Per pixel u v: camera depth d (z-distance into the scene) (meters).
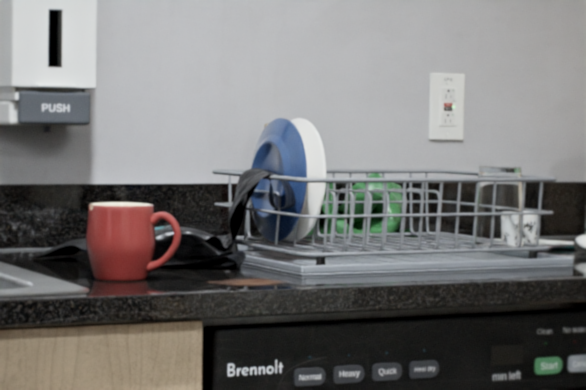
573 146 2.955
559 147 2.941
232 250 2.442
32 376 1.875
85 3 2.399
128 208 2.025
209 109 2.626
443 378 2.116
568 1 2.933
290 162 2.313
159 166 2.592
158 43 2.580
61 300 1.851
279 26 2.674
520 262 2.303
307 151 2.334
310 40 2.702
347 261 2.339
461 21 2.833
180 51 2.598
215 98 2.630
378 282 2.078
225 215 2.626
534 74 2.908
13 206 2.465
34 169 2.499
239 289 1.968
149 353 1.939
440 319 2.110
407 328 2.087
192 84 2.610
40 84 2.362
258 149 2.394
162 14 2.580
